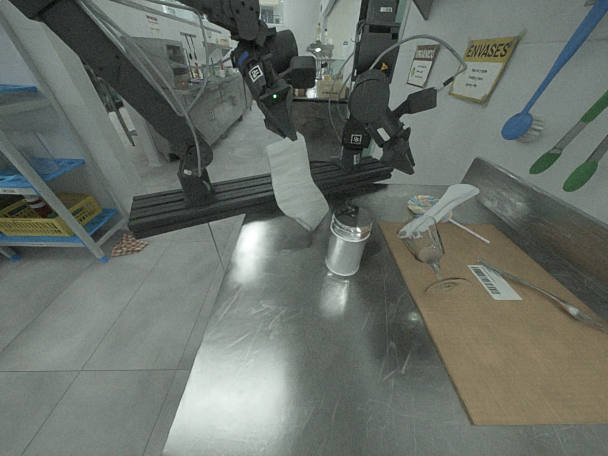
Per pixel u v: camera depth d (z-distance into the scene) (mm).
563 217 417
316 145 2610
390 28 359
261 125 4586
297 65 367
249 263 393
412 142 1012
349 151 608
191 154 402
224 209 480
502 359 278
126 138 3555
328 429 222
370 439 217
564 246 414
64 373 978
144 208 448
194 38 3619
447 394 250
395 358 277
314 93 2564
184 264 1505
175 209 452
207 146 415
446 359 275
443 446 216
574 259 399
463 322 316
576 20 421
